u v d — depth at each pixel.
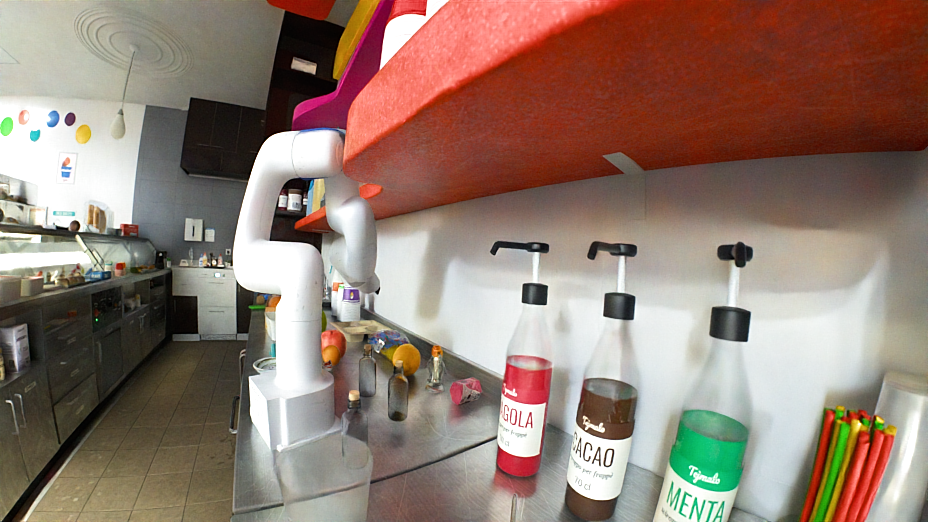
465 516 0.320
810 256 0.234
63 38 1.434
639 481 0.367
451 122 0.259
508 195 0.682
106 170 2.883
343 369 0.763
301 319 0.439
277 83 2.255
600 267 0.492
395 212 1.096
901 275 0.142
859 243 0.184
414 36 0.249
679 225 0.380
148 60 2.262
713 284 0.339
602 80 0.169
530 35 0.145
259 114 3.854
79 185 2.631
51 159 2.291
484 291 0.743
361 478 0.368
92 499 0.836
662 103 0.188
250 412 0.440
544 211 0.596
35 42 1.262
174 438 1.553
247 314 3.945
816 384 0.220
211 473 1.380
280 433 0.398
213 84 3.043
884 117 0.111
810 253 0.234
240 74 2.941
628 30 0.121
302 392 0.428
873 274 0.171
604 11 0.114
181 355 2.934
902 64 0.055
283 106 2.313
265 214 0.484
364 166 0.402
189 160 3.316
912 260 0.131
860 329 0.181
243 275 0.433
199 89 3.089
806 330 0.236
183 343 3.328
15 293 0.678
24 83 1.647
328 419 0.465
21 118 1.861
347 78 1.236
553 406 0.560
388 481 0.370
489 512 0.327
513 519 0.306
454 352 0.839
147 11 1.640
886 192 0.154
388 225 1.251
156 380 2.211
